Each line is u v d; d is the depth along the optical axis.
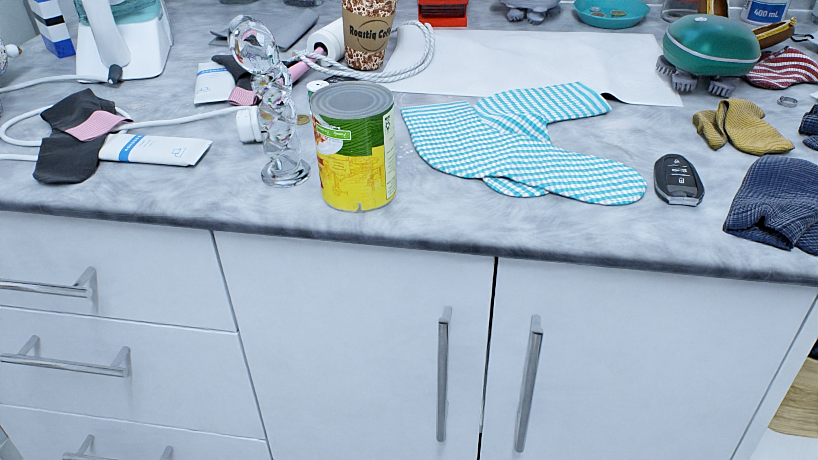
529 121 0.692
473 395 0.747
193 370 0.808
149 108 0.780
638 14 1.010
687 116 0.746
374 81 0.815
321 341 0.732
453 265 0.627
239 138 0.717
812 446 0.777
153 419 0.897
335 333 0.719
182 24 1.019
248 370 0.795
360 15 0.800
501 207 0.603
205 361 0.792
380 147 0.565
